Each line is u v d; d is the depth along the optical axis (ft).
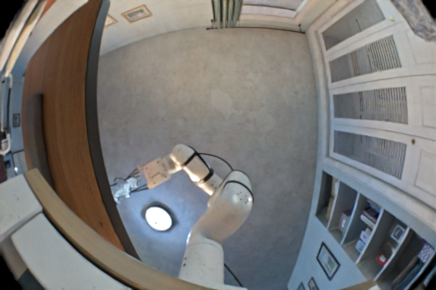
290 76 5.071
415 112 1.217
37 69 0.393
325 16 3.100
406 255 1.128
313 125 5.409
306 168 5.730
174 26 4.379
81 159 0.514
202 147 5.557
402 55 1.121
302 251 6.365
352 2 1.752
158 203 5.997
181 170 5.716
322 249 4.590
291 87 5.150
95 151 0.543
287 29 4.677
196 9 3.561
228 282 7.114
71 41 0.395
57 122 0.478
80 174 0.529
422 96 0.924
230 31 4.746
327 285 3.475
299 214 6.145
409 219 1.174
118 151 5.576
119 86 5.077
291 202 6.011
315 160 5.672
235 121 5.391
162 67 4.995
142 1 2.553
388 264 1.309
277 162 5.672
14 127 2.024
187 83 5.130
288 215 6.137
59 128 0.484
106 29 3.159
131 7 2.635
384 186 2.180
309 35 4.522
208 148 5.564
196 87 5.162
